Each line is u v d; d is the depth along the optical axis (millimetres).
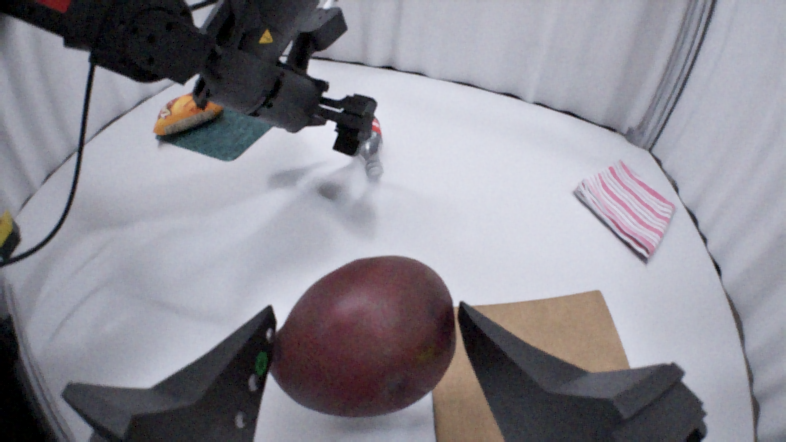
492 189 386
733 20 268
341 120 238
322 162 381
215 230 261
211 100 158
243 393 57
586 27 532
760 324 163
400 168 394
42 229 140
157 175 302
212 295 204
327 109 245
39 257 111
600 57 575
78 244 168
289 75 205
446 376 189
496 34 609
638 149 607
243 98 173
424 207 342
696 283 277
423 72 728
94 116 337
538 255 304
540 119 612
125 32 79
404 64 718
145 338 143
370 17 647
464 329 99
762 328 154
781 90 176
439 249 296
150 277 191
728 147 323
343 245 281
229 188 313
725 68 328
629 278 285
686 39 410
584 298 257
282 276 240
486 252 300
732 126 310
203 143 375
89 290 140
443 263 282
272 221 288
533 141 518
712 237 343
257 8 138
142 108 452
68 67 212
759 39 210
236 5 128
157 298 178
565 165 469
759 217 228
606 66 578
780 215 177
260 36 151
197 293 200
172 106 345
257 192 317
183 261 220
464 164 423
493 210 354
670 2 413
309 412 151
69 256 149
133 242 211
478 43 646
